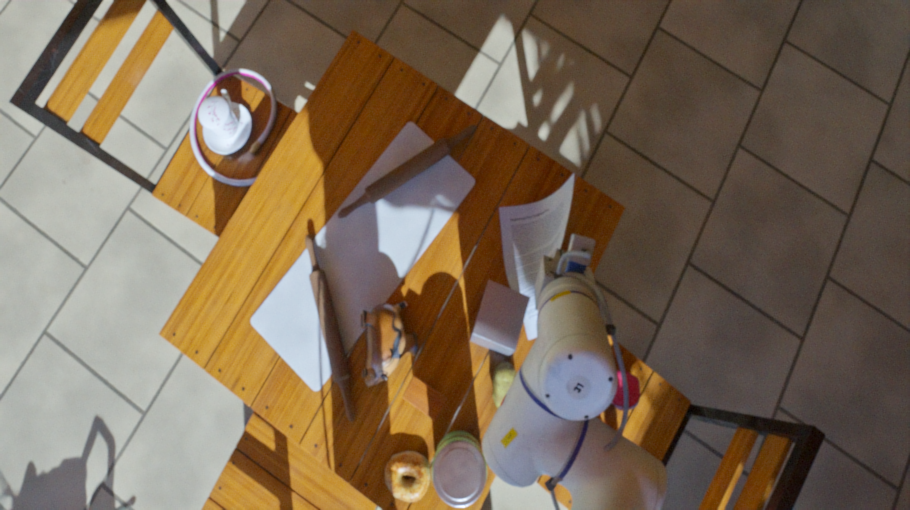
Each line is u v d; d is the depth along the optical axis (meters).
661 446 1.316
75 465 1.728
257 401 1.074
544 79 2.018
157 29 1.279
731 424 1.154
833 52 2.049
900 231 1.901
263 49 2.041
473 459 0.871
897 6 2.094
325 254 1.133
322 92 1.214
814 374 1.796
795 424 0.968
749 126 1.982
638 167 1.947
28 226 1.894
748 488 0.996
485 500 1.712
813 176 1.943
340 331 1.100
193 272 1.861
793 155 1.959
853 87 2.018
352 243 1.138
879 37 2.064
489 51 2.041
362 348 1.096
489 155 1.183
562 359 0.593
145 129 1.972
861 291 1.855
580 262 0.755
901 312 1.840
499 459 0.706
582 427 0.681
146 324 1.824
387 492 1.039
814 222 1.906
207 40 2.049
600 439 0.678
